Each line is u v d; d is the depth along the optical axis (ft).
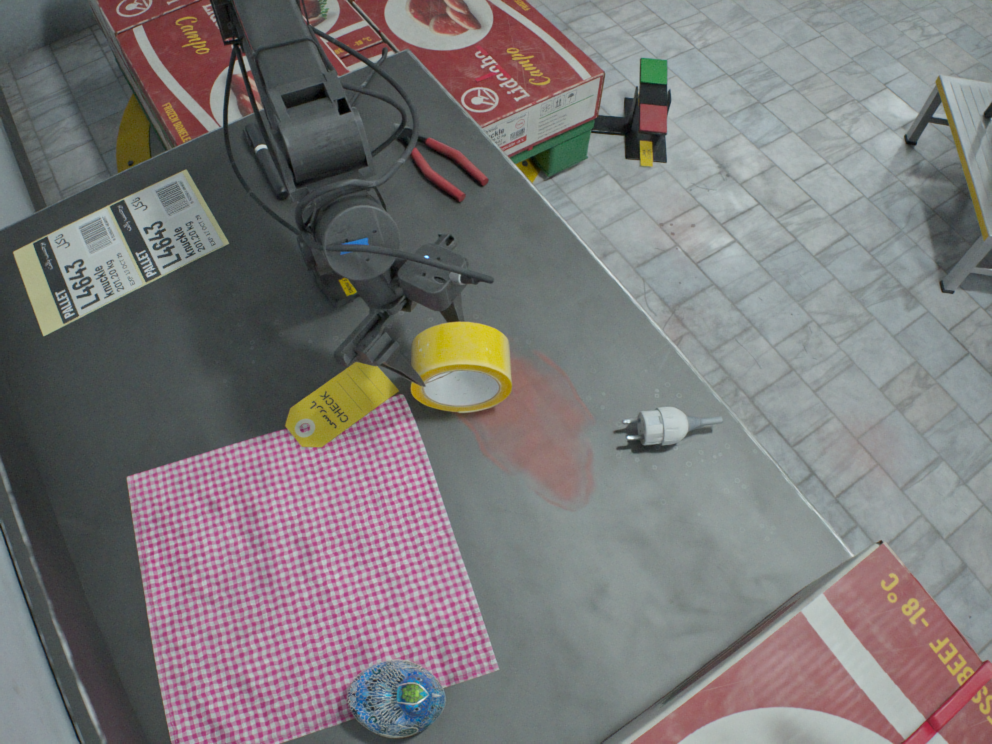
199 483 2.578
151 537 2.482
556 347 2.866
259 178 3.252
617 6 8.266
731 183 7.002
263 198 3.197
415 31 6.317
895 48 8.098
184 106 5.117
